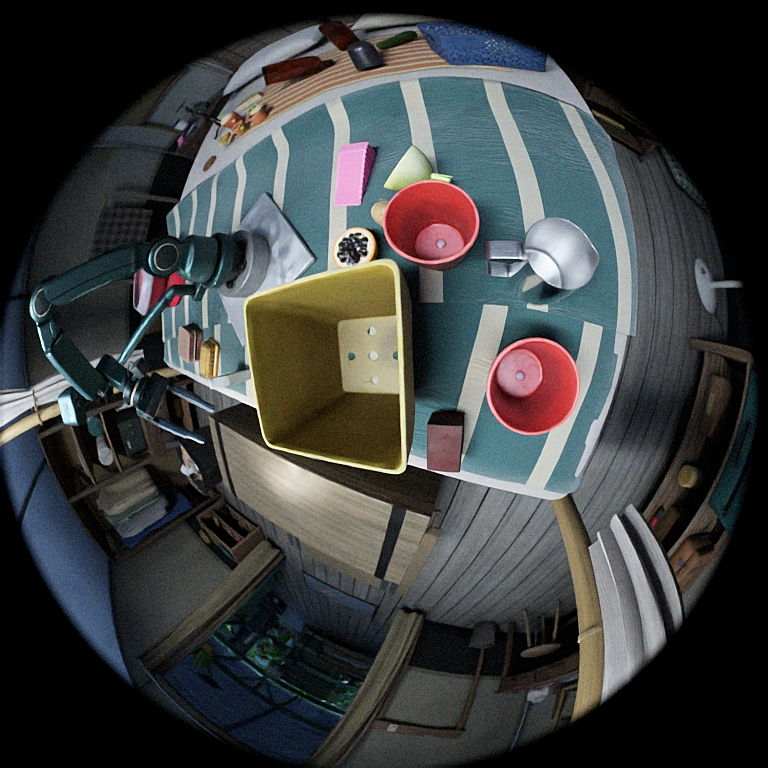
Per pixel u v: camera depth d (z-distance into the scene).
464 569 1.100
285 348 0.291
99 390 0.185
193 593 1.135
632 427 0.573
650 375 0.489
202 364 0.519
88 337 0.802
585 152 0.105
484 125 0.165
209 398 1.629
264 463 0.751
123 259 0.142
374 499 0.592
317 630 2.917
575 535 0.255
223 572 1.512
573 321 0.232
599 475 0.682
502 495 0.900
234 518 2.060
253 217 0.363
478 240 0.253
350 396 0.381
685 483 0.274
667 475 0.392
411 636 1.119
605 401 0.235
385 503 0.581
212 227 0.437
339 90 0.197
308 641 2.615
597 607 0.109
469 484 0.951
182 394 0.333
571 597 0.833
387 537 0.615
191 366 0.623
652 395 0.497
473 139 0.187
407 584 1.326
